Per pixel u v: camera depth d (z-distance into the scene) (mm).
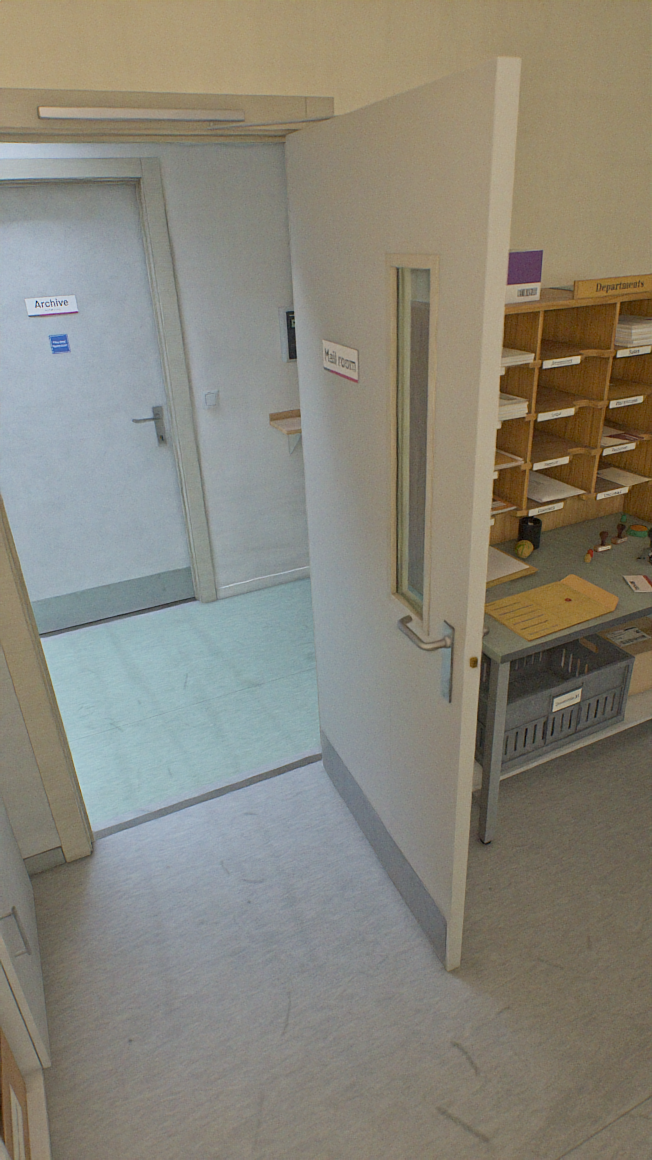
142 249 3135
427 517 1461
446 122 1128
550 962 1935
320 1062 1729
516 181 2053
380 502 1671
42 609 3594
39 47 1468
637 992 1851
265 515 3843
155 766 2713
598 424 2103
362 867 2247
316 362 1857
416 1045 1755
